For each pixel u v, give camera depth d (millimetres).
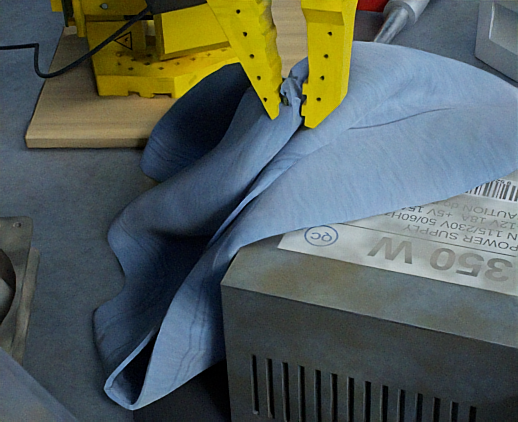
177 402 529
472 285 453
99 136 688
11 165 684
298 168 504
